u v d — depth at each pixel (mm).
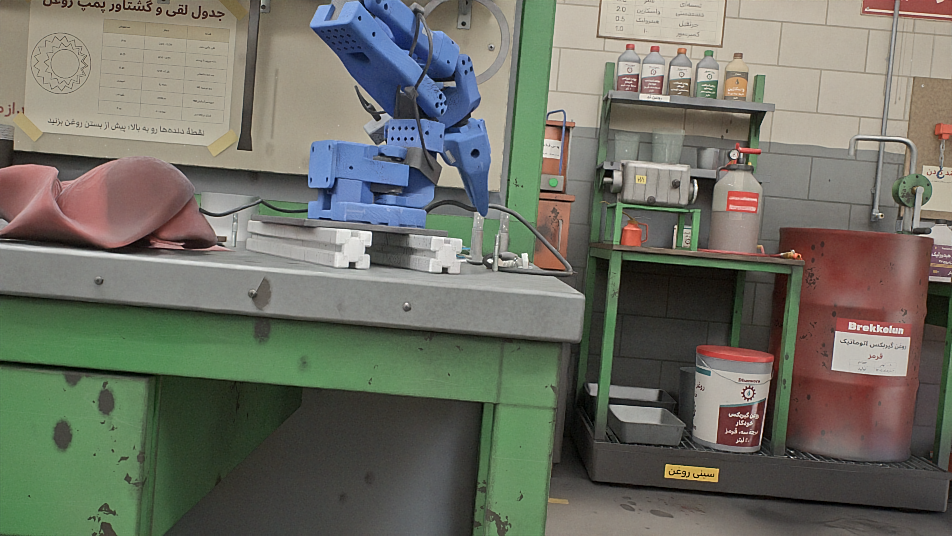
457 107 819
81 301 589
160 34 1172
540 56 1198
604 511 2791
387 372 588
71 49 1174
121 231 597
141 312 589
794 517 2902
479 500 1175
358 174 723
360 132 1175
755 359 3059
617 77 3588
